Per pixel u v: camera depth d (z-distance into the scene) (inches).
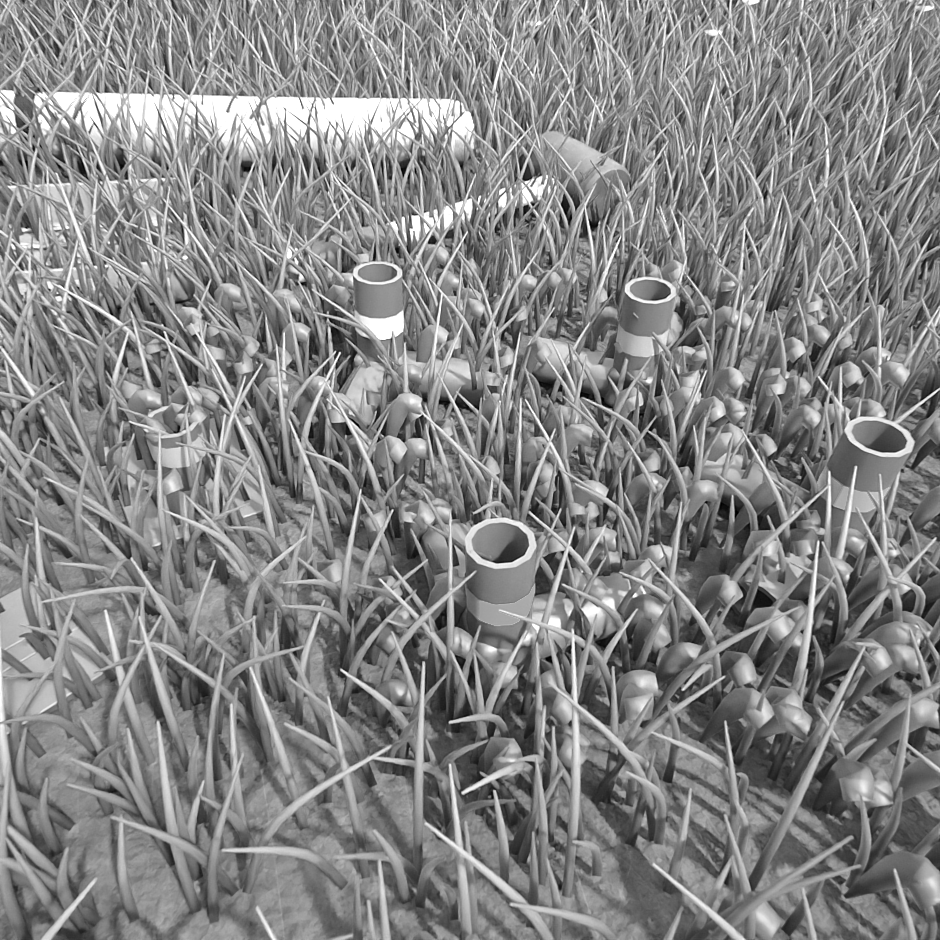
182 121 30.69
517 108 36.12
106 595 18.23
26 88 32.27
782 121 33.09
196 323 22.44
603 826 14.74
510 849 14.32
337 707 16.31
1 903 13.83
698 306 23.82
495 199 26.80
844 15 40.32
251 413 20.11
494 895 13.90
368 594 18.33
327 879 14.05
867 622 18.06
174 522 19.31
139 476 19.02
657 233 27.72
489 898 13.87
